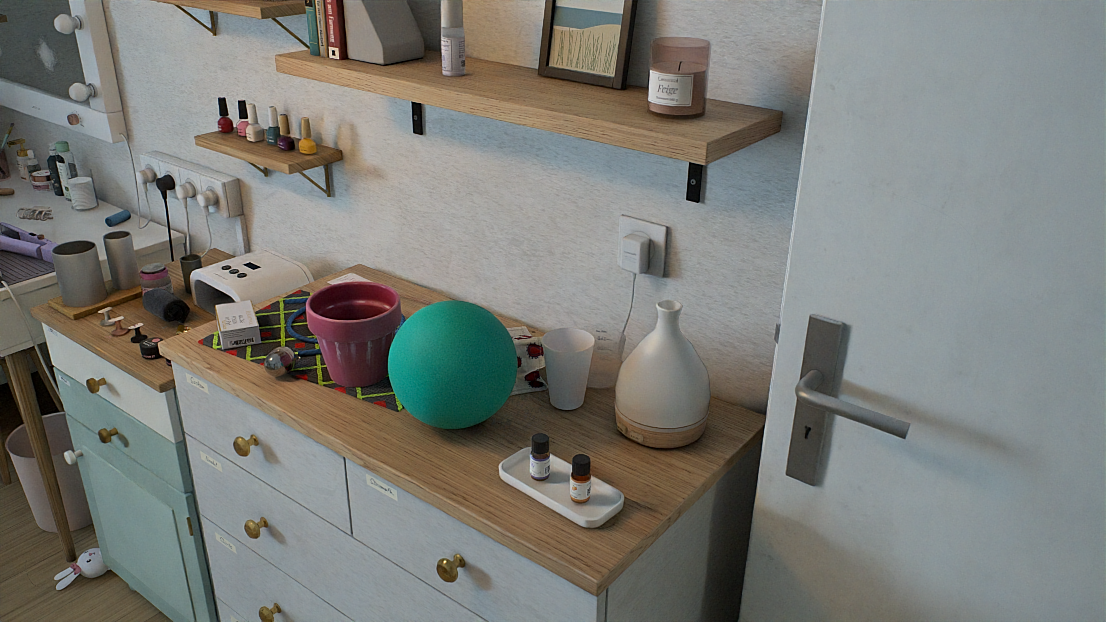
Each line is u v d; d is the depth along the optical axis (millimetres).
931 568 1063
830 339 1036
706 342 1389
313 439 1306
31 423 2092
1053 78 817
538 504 1146
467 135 1554
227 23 1869
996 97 851
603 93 1262
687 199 1315
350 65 1413
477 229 1616
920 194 925
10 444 2330
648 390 1221
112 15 2136
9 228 2160
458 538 1186
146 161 2175
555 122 1170
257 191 2008
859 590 1136
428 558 1247
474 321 1225
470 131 1547
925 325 968
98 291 1841
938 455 1009
